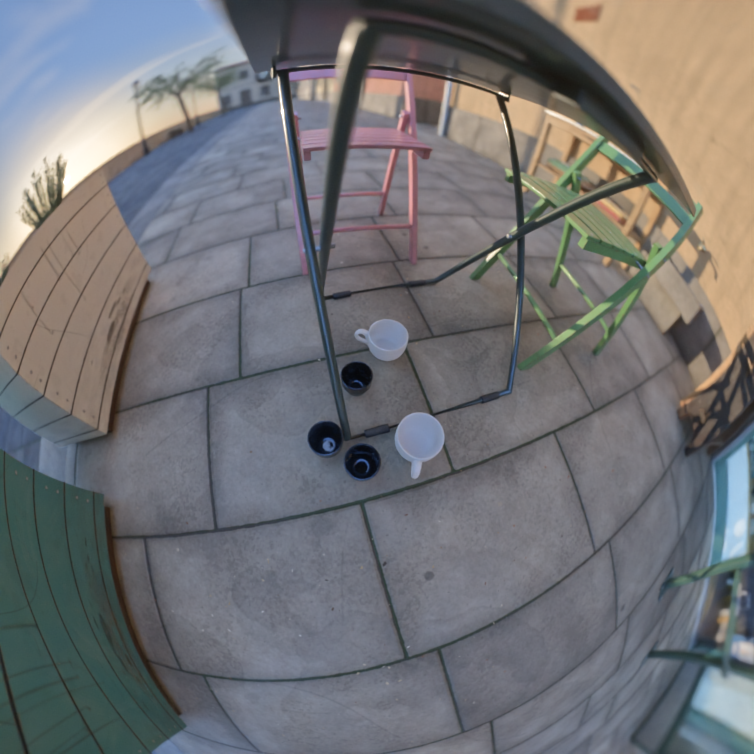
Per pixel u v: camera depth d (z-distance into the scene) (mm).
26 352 249
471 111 1884
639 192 740
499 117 1600
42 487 252
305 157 499
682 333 839
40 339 303
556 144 1231
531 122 1297
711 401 411
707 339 582
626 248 365
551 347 640
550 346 642
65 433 461
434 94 2669
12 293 154
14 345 198
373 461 579
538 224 393
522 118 1354
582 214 410
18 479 171
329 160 191
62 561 223
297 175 338
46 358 329
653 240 839
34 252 204
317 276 430
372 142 501
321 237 367
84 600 223
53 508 268
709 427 412
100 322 565
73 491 359
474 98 1687
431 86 2501
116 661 166
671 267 666
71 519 318
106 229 537
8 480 130
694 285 588
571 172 480
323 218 307
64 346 402
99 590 298
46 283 297
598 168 992
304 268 887
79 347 466
